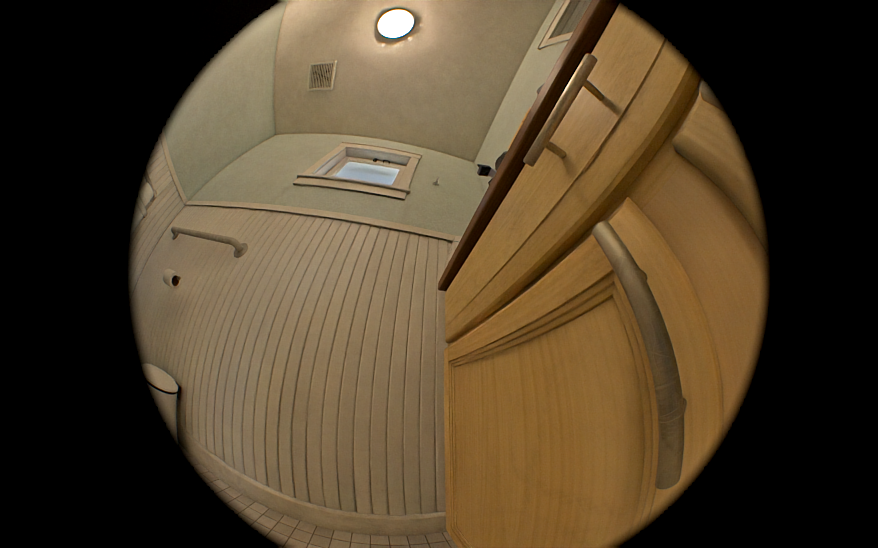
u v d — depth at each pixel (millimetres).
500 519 83
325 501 156
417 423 395
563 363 121
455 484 199
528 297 171
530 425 128
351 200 794
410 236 778
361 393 396
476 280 303
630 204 78
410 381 461
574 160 123
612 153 85
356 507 179
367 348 474
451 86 1030
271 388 293
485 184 1280
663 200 61
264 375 301
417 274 679
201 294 274
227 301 335
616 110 68
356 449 298
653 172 64
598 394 82
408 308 590
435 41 671
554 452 90
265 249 497
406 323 559
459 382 307
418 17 455
